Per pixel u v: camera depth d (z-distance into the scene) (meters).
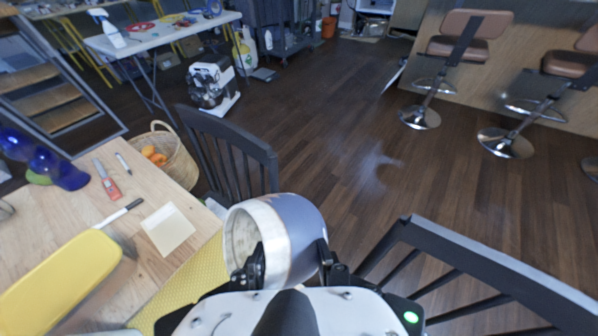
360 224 1.227
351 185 1.419
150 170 0.593
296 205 0.186
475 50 1.312
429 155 1.575
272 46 2.683
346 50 3.047
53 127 1.927
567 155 1.517
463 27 1.214
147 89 2.489
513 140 1.564
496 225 1.189
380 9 3.414
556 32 1.398
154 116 2.091
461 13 1.177
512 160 1.508
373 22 3.236
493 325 0.894
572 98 1.554
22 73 1.797
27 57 2.714
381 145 1.670
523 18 1.442
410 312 0.101
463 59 1.326
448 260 0.341
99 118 2.109
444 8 1.643
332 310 0.085
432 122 1.805
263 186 0.609
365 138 1.735
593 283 0.981
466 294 0.973
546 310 0.284
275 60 2.910
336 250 1.133
